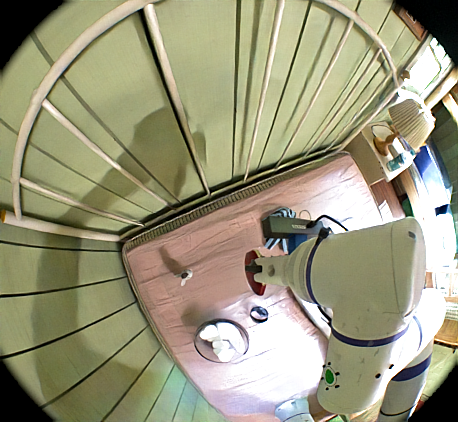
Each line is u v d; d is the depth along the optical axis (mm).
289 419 337
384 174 635
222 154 534
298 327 578
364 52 189
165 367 540
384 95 387
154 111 260
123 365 344
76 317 296
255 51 202
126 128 260
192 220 671
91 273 468
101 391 177
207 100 293
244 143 522
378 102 431
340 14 91
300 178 706
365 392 55
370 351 76
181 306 599
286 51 210
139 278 620
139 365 414
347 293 119
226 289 615
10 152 86
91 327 333
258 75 265
